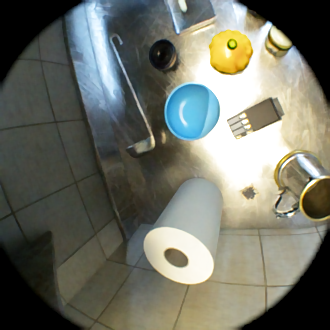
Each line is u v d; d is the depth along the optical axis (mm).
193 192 348
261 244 349
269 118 267
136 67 401
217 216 318
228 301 247
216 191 388
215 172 400
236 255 342
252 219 395
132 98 433
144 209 539
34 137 298
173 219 264
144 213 544
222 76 329
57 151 342
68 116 375
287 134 310
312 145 293
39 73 310
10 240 233
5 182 242
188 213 277
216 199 360
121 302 292
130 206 523
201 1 289
